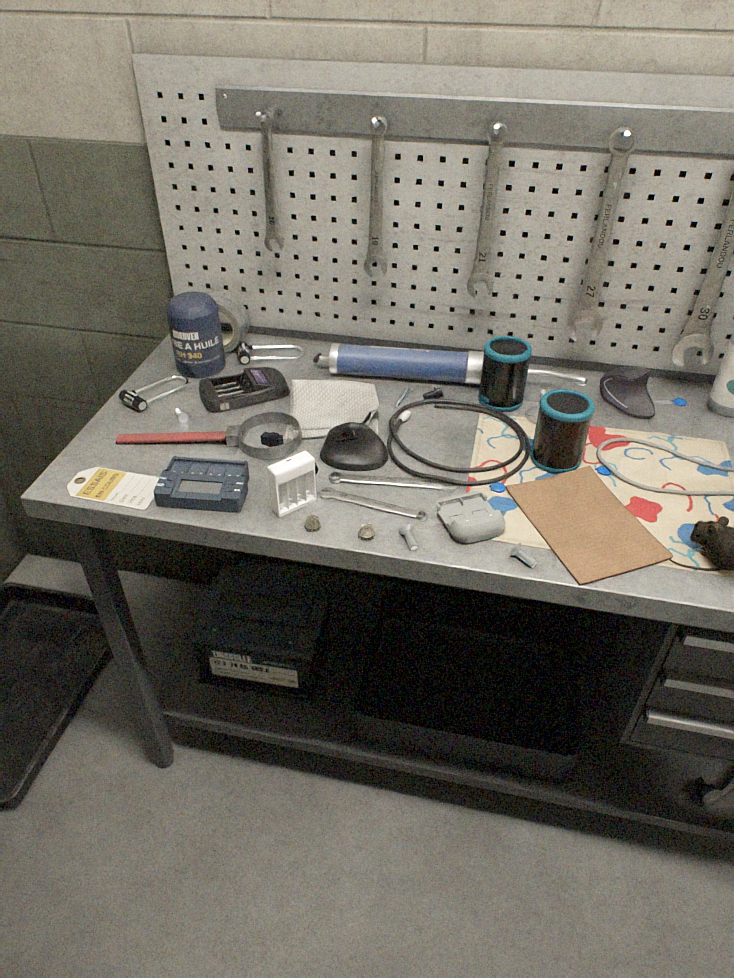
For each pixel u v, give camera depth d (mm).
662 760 1499
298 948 1376
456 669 1671
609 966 1352
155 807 1589
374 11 1099
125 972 1347
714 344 1286
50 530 2098
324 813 1577
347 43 1135
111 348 1624
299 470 1022
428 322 1385
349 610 1814
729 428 1225
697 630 1010
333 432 1126
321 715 1583
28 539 2150
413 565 992
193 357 1324
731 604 923
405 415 1235
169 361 1405
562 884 1464
